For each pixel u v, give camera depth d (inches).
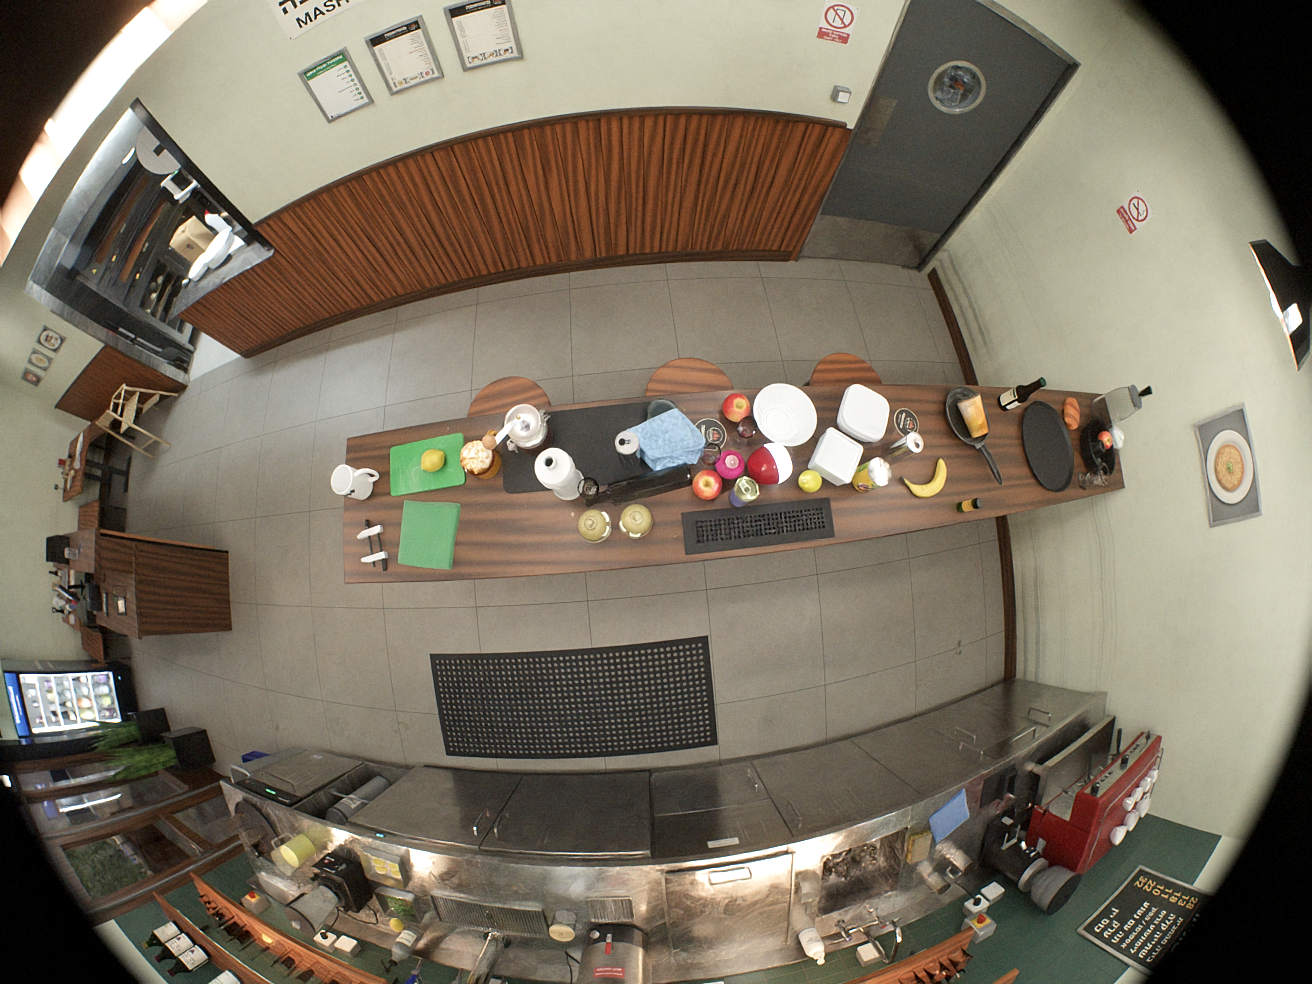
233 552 85.13
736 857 42.52
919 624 81.16
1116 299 38.26
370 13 23.65
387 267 80.79
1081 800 27.79
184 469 89.89
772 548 43.42
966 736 57.40
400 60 34.05
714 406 46.10
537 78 44.54
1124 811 22.24
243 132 31.66
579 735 78.09
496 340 93.41
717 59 43.04
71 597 37.72
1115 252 34.50
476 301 95.54
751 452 45.18
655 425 43.07
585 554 43.53
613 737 78.43
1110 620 46.33
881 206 75.36
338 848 41.45
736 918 39.70
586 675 80.76
